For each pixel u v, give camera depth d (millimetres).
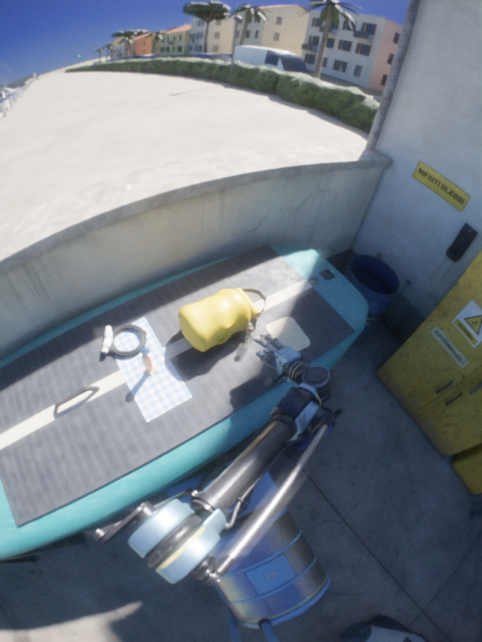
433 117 1156
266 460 534
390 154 1571
